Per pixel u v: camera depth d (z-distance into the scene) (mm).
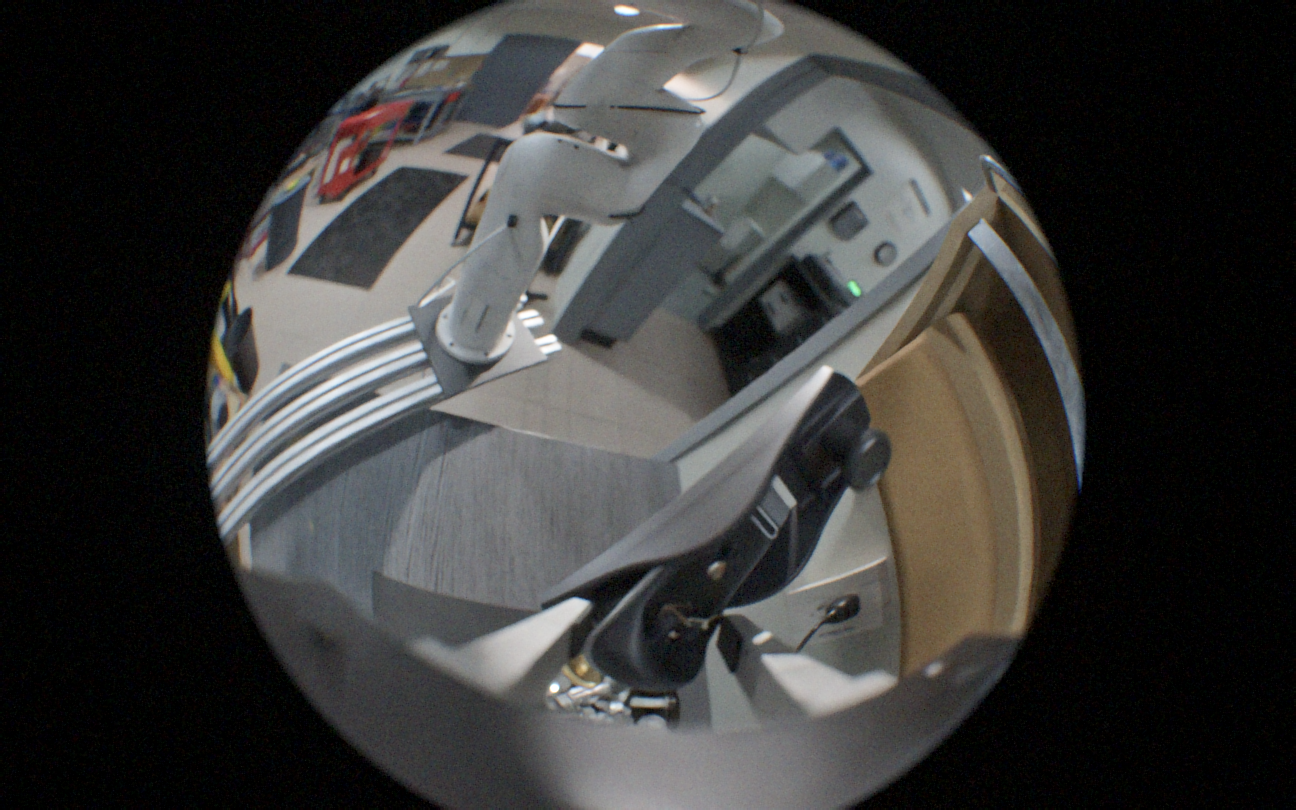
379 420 311
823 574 341
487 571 340
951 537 115
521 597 347
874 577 247
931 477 141
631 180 290
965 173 550
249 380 388
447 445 386
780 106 690
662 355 2200
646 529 127
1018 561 51
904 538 145
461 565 324
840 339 387
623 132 225
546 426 1440
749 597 123
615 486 514
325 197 886
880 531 294
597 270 1400
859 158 1283
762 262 2223
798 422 110
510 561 364
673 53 129
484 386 1344
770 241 3044
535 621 84
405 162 1659
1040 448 92
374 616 210
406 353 370
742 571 128
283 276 632
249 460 115
